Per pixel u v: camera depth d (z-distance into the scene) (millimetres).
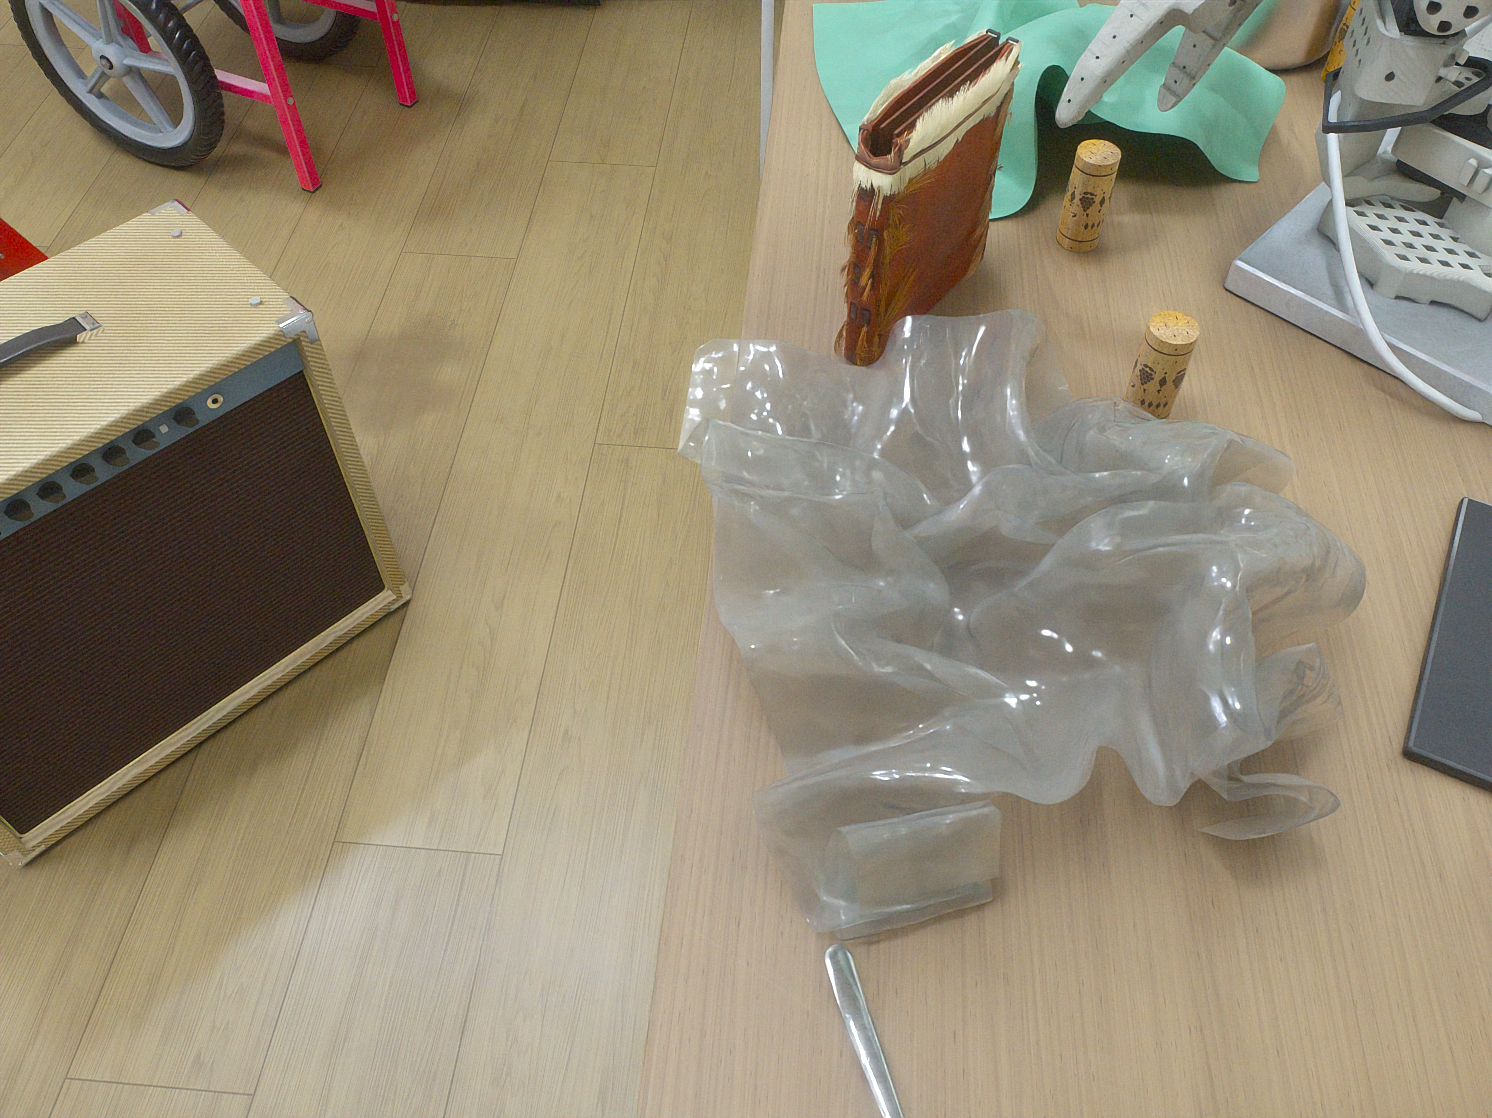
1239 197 642
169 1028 1263
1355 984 392
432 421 1790
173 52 1922
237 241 2038
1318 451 532
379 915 1337
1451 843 421
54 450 1103
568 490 1711
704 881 411
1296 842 421
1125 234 623
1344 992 390
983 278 601
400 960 1308
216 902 1345
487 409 1806
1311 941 400
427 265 2004
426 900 1348
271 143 2207
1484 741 439
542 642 1556
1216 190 646
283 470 1331
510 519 1679
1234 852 419
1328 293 569
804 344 571
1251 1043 380
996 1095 370
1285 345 573
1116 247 616
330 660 1537
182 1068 1239
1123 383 557
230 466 1276
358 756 1456
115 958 1307
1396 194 579
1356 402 551
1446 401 537
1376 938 401
